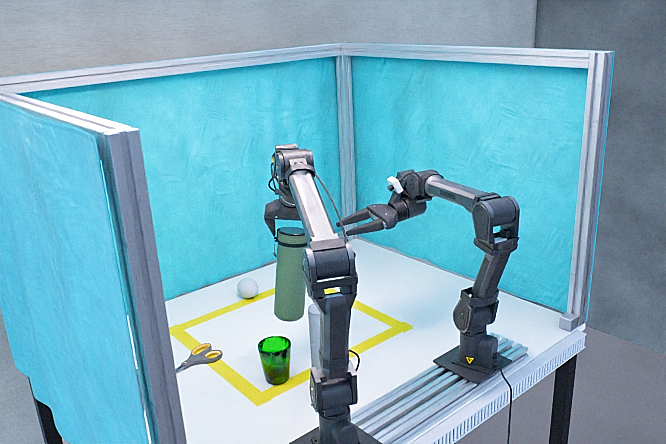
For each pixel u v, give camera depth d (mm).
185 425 1381
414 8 2581
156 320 840
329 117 2273
